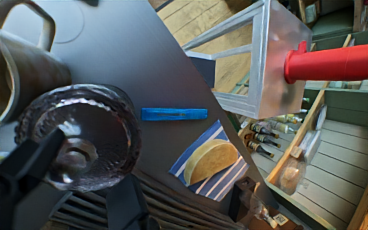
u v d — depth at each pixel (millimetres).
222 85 1378
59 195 160
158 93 199
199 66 934
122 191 88
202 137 253
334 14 1079
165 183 242
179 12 1010
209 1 1101
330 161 651
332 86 706
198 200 299
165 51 189
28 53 73
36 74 77
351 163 579
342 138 681
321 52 299
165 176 238
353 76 246
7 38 61
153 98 197
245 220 476
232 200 354
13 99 62
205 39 600
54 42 126
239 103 433
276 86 380
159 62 189
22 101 68
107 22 146
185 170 239
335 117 755
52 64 101
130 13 155
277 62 358
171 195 228
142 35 169
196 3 1053
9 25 104
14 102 63
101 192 185
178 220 255
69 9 125
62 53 132
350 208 477
